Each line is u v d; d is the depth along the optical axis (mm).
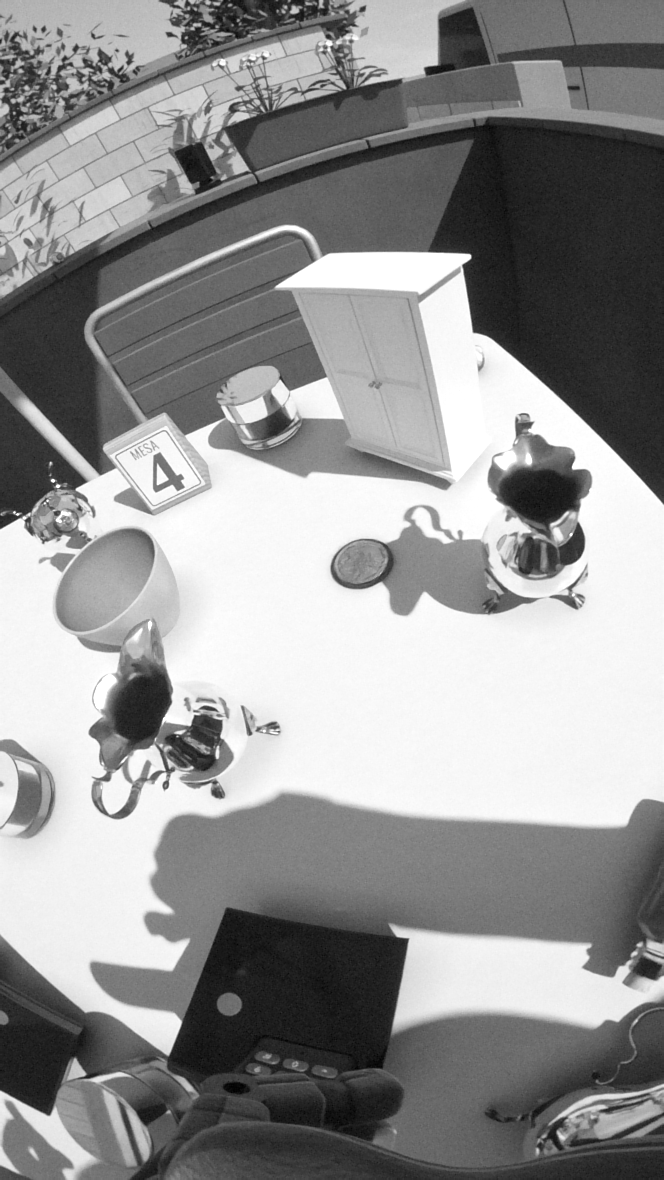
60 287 1091
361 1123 65
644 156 524
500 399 409
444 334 267
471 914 201
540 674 264
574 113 707
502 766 242
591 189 724
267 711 307
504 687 267
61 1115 117
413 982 187
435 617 308
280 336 826
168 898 249
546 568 234
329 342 318
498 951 185
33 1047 168
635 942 163
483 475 364
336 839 246
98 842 284
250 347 832
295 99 2164
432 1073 152
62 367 1298
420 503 367
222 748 239
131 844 277
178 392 870
